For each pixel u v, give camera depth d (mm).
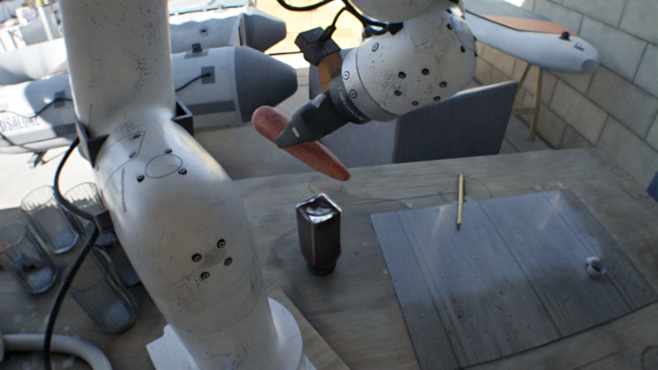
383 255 519
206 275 183
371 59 283
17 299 431
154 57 233
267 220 576
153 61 233
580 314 422
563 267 487
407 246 529
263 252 523
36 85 1406
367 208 598
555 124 2282
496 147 1607
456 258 510
